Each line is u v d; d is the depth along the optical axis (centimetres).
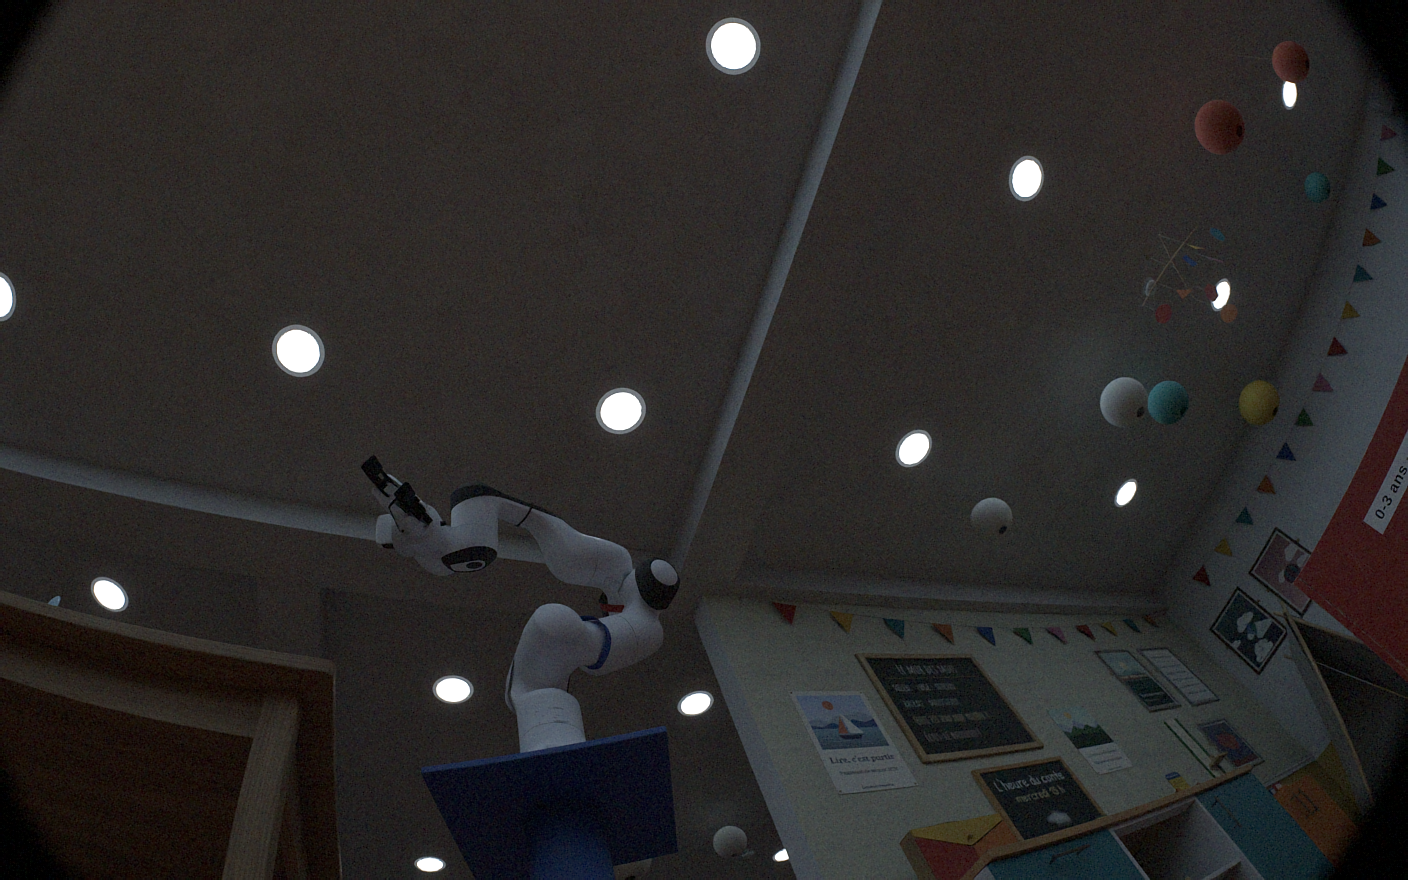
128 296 223.5
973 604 400.4
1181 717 348.8
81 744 69.7
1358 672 293.6
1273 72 310.4
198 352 242.3
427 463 291.3
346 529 278.2
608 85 242.4
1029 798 257.7
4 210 188.8
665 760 91.8
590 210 262.3
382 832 394.0
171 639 68.3
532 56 230.6
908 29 239.6
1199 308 373.5
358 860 403.1
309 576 278.0
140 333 231.2
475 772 83.9
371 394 271.1
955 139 285.9
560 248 265.9
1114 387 331.1
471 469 298.0
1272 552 406.1
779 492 347.0
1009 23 266.1
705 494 315.3
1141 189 322.9
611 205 263.5
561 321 279.4
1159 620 472.7
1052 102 288.4
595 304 279.9
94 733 69.5
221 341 243.5
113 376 234.2
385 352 265.2
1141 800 271.0
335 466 280.2
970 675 335.5
